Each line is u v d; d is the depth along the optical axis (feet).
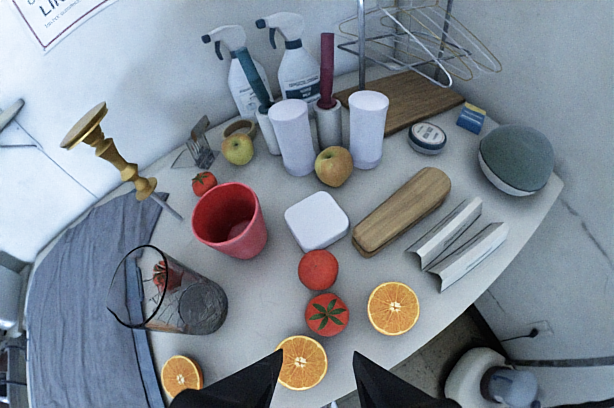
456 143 1.356
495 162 0.976
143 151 1.736
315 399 0.763
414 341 0.817
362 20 1.018
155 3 0.922
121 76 1.174
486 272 0.888
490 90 1.349
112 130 1.426
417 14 1.504
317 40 1.702
